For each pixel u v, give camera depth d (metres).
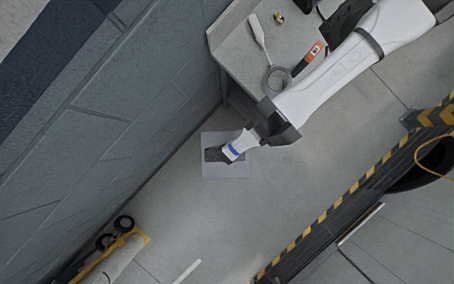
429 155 1.424
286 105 0.210
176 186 1.477
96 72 0.313
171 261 1.539
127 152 0.684
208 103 1.068
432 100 1.380
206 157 0.653
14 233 0.493
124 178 0.908
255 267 1.532
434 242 0.981
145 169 1.093
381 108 1.393
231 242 1.515
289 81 0.516
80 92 0.318
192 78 0.634
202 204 1.488
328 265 1.372
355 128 1.410
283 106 0.212
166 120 0.748
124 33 0.298
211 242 1.518
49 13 0.203
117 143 0.568
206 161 0.655
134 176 1.021
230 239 1.512
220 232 1.508
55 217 0.622
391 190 1.411
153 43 0.363
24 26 0.195
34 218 0.516
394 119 1.399
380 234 1.243
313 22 0.542
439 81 1.366
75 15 0.224
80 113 0.354
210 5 0.410
